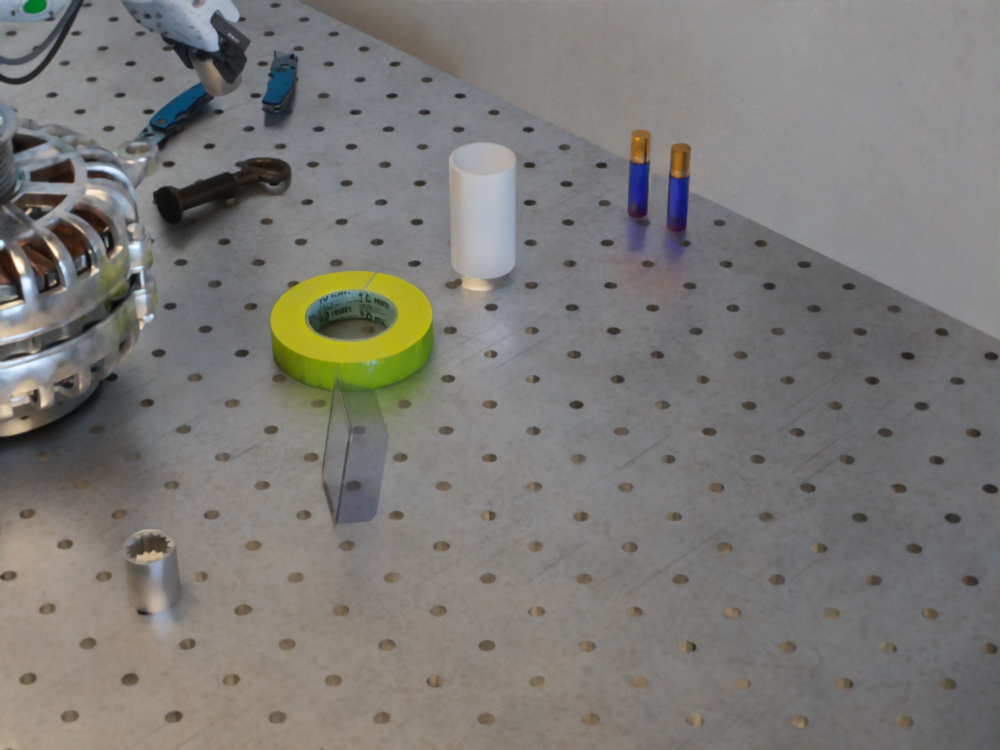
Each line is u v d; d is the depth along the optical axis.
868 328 1.794
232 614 1.495
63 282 1.566
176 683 1.437
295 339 1.731
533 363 1.753
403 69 2.202
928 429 1.674
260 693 1.428
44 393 1.600
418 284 1.855
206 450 1.655
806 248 1.903
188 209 1.965
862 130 2.495
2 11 1.707
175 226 1.939
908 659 1.453
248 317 1.813
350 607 1.501
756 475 1.626
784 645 1.471
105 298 1.607
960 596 1.508
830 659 1.454
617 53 2.762
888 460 1.641
